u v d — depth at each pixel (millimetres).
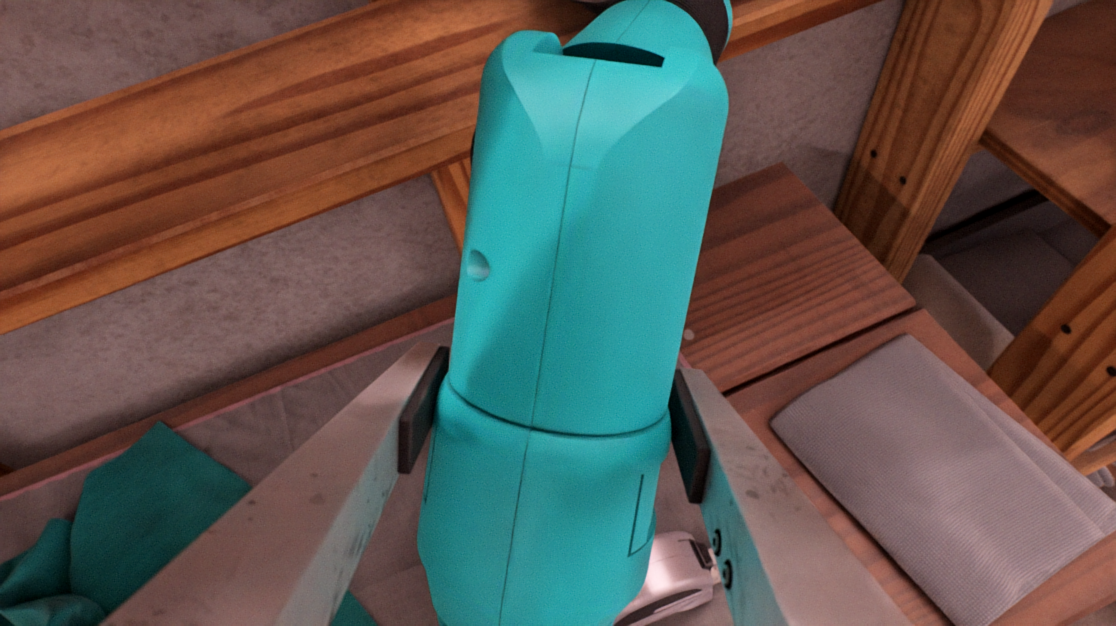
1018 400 567
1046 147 517
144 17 325
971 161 754
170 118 288
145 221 253
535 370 100
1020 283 816
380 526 412
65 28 316
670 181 94
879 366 425
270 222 262
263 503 75
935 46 505
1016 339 543
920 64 525
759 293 474
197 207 254
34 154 286
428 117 267
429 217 497
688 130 93
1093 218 482
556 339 98
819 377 432
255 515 73
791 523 81
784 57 516
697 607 364
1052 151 514
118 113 295
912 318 448
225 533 69
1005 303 798
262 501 75
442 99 272
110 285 255
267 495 77
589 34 117
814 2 286
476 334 105
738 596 80
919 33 514
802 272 479
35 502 451
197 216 251
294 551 68
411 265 528
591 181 92
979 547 344
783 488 89
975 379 418
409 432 100
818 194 682
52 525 421
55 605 370
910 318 448
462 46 292
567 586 107
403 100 275
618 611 115
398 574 393
